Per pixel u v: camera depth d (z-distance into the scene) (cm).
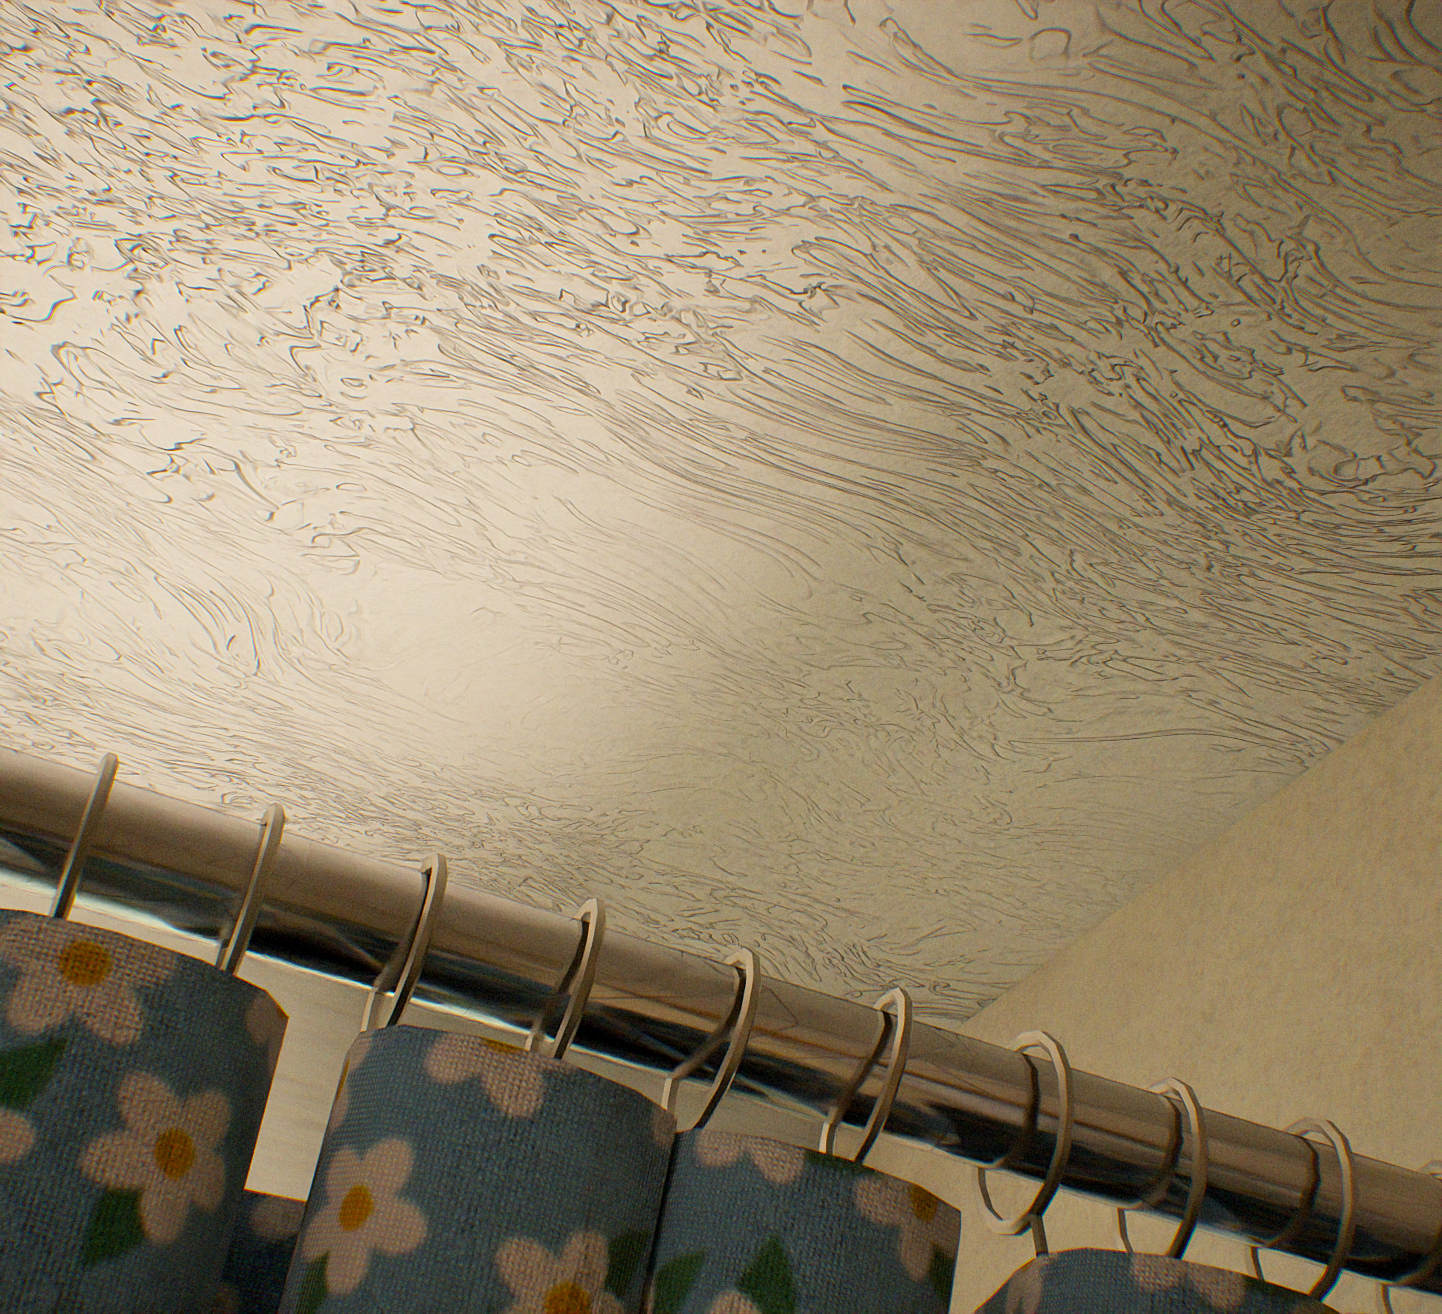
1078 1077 54.4
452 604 101.7
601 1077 45.5
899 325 82.1
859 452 88.4
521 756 111.8
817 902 119.3
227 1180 43.8
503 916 51.5
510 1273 43.4
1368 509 86.3
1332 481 85.3
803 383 85.5
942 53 71.5
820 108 74.2
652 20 72.3
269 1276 54.0
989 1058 53.7
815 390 85.8
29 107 80.1
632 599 99.1
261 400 91.7
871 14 70.7
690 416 88.2
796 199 77.8
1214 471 85.9
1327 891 96.9
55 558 103.9
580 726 108.6
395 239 82.6
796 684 102.5
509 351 86.8
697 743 108.1
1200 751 101.7
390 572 100.4
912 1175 128.5
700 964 52.7
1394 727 95.9
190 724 114.5
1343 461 84.3
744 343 84.2
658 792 112.5
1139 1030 108.7
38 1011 42.9
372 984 51.1
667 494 92.5
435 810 117.8
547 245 81.6
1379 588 90.1
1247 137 72.3
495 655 104.6
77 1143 42.2
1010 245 77.9
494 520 95.9
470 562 98.8
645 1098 46.0
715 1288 45.0
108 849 49.4
